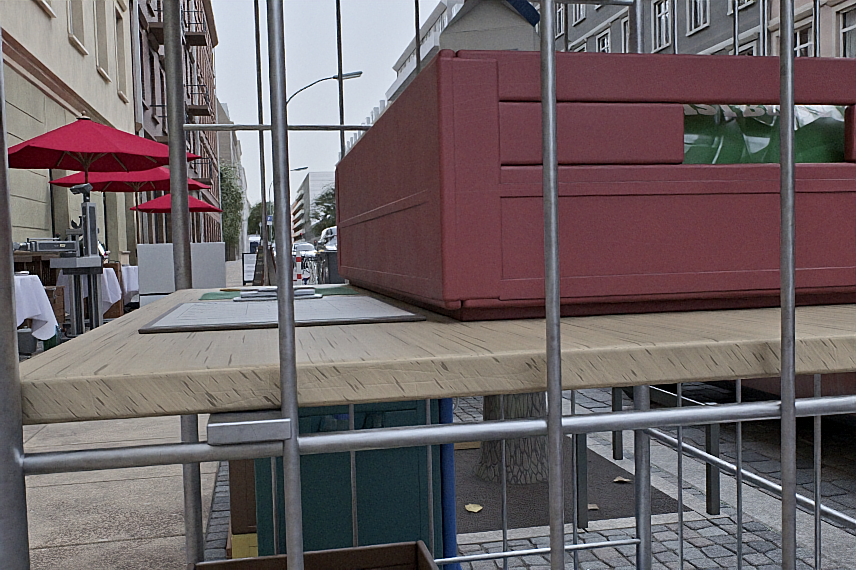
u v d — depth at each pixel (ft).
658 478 9.925
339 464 3.976
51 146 26.777
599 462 10.748
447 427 1.030
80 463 0.941
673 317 1.483
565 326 1.374
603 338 1.185
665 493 9.330
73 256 24.703
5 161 0.907
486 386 1.069
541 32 1.018
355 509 3.516
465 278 1.462
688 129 1.609
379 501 4.025
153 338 1.366
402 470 4.041
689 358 1.124
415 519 4.066
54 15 41.222
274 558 3.359
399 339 1.247
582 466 8.222
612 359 1.102
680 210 1.542
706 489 8.607
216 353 1.135
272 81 0.952
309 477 3.950
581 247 1.507
